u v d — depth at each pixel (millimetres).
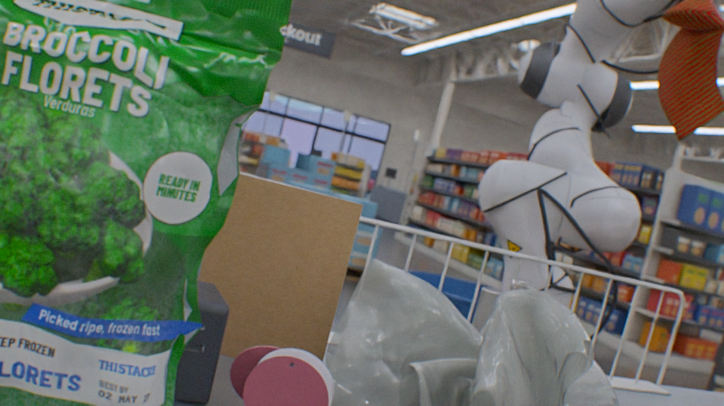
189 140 357
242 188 544
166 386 386
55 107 334
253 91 379
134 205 349
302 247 546
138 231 351
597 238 1050
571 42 1271
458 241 712
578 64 1267
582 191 1050
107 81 338
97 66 334
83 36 334
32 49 330
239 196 544
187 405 428
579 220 1045
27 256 336
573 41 1267
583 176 1078
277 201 544
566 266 749
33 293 339
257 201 545
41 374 339
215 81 363
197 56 357
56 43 335
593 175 1087
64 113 334
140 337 363
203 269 548
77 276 340
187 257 372
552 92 1280
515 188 1059
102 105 338
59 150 330
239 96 374
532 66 1278
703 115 811
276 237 546
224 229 546
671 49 843
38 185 328
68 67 333
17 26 335
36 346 339
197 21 374
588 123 1274
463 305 2702
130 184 345
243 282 548
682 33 829
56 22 343
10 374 338
